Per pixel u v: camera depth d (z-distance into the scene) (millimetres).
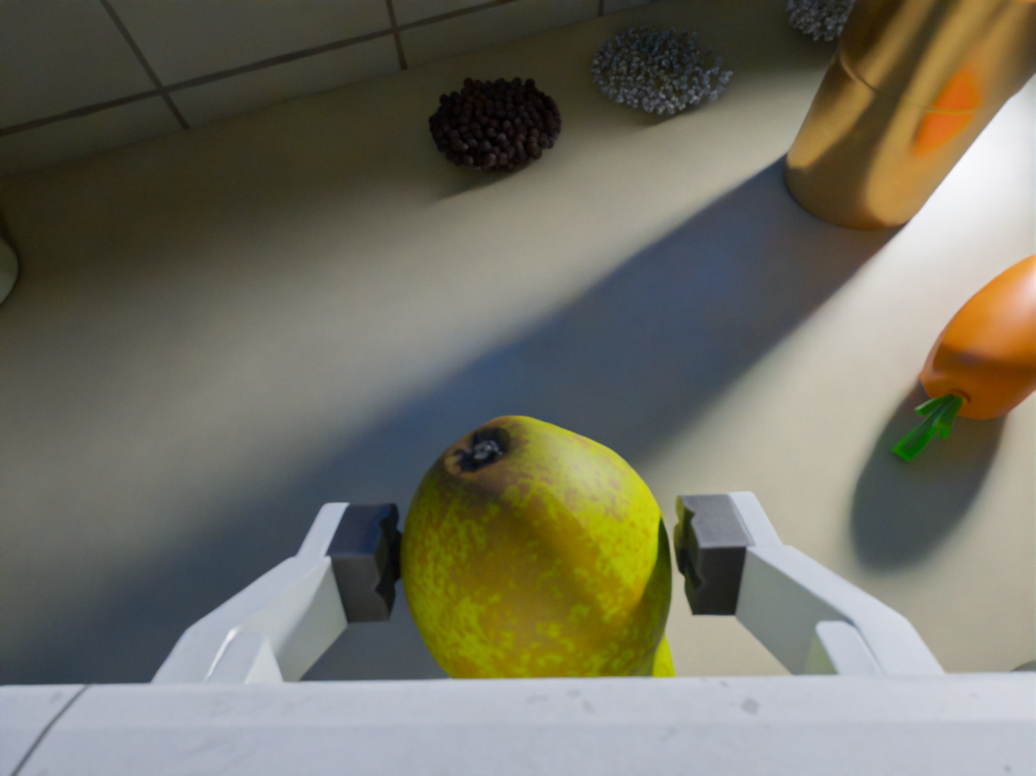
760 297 285
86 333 292
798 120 347
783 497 237
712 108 355
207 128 367
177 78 345
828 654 78
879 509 233
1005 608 213
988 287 246
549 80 376
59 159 358
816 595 88
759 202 316
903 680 67
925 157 259
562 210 319
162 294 303
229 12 326
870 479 239
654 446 250
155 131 365
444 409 263
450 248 310
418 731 64
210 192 338
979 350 226
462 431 257
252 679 81
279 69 362
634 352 273
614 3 408
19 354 288
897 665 76
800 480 240
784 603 94
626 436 253
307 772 61
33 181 350
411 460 251
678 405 259
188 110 362
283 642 96
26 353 288
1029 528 226
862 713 63
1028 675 67
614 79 363
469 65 387
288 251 313
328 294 298
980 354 225
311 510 243
